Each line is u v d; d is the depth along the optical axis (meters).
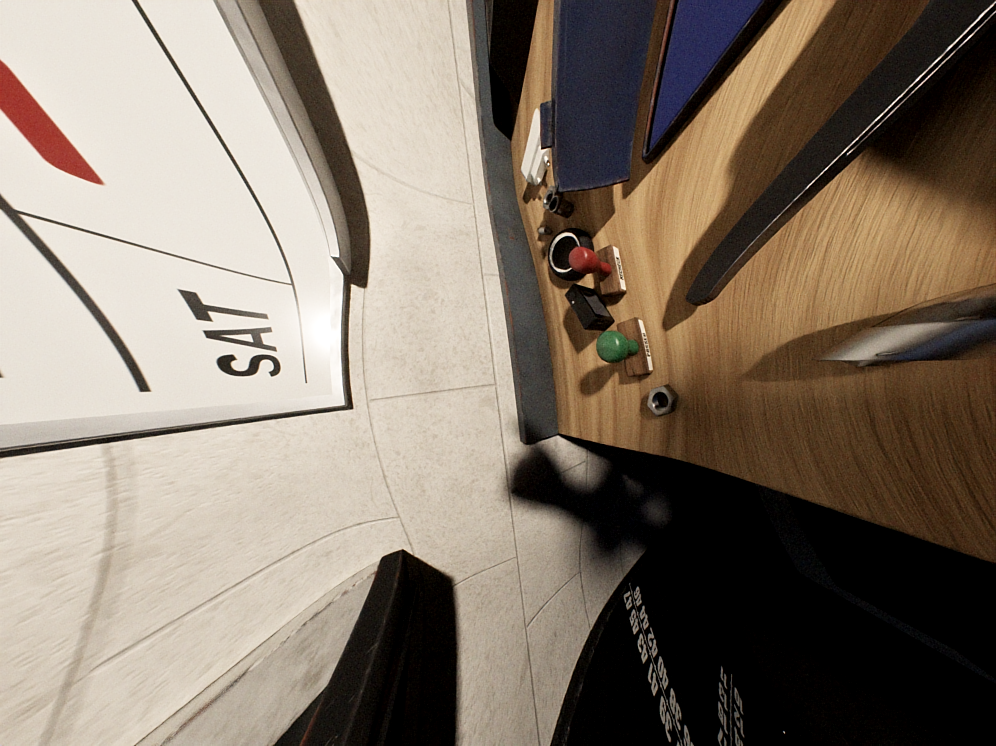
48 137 0.177
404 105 0.285
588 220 0.212
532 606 0.373
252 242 0.197
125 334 0.174
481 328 0.335
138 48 0.195
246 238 0.196
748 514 0.661
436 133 0.303
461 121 0.324
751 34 0.131
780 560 0.653
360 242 0.249
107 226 0.178
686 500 0.766
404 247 0.279
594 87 0.158
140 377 0.175
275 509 0.209
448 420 0.312
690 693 0.576
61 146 0.178
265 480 0.205
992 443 0.097
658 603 0.573
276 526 0.210
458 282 0.320
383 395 0.273
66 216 0.174
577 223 0.229
